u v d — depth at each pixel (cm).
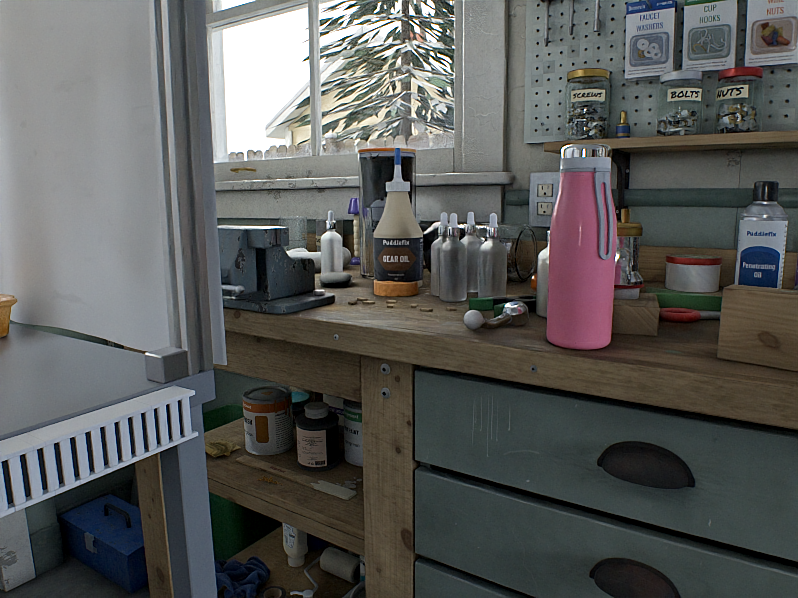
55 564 168.8
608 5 111.8
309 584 138.3
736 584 60.0
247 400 125.4
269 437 125.8
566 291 63.1
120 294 68.0
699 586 62.2
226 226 89.7
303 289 94.0
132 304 66.5
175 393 52.6
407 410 81.1
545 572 72.6
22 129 75.2
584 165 61.0
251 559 143.6
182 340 56.5
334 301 94.2
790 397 50.8
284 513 108.0
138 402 50.3
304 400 142.8
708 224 109.8
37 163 75.1
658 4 103.8
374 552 88.4
